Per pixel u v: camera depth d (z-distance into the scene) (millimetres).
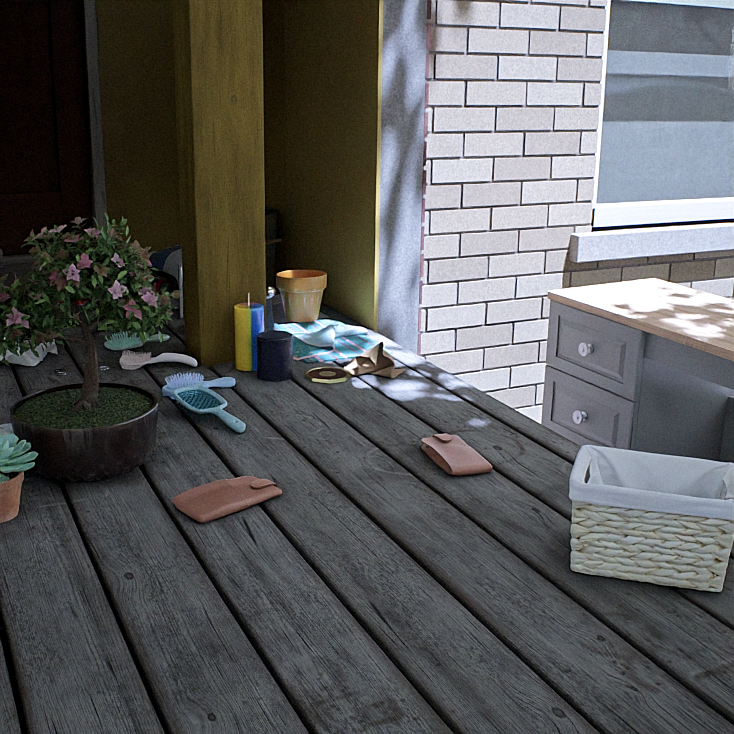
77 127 3479
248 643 1217
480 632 1245
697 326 2484
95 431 1622
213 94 2163
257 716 1077
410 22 2451
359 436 1902
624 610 1295
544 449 1844
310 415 2011
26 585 1342
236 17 2136
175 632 1237
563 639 1228
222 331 2331
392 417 2004
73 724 1056
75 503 1597
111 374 2259
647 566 1346
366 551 1453
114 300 1643
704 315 2596
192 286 2321
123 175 3567
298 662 1179
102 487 1659
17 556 1421
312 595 1330
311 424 1961
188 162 2229
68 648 1197
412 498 1632
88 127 3497
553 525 1538
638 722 1067
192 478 1701
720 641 1220
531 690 1126
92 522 1532
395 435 1908
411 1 2436
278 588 1347
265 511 1604
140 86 3502
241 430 1906
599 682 1140
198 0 2091
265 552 1447
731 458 2796
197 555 1457
